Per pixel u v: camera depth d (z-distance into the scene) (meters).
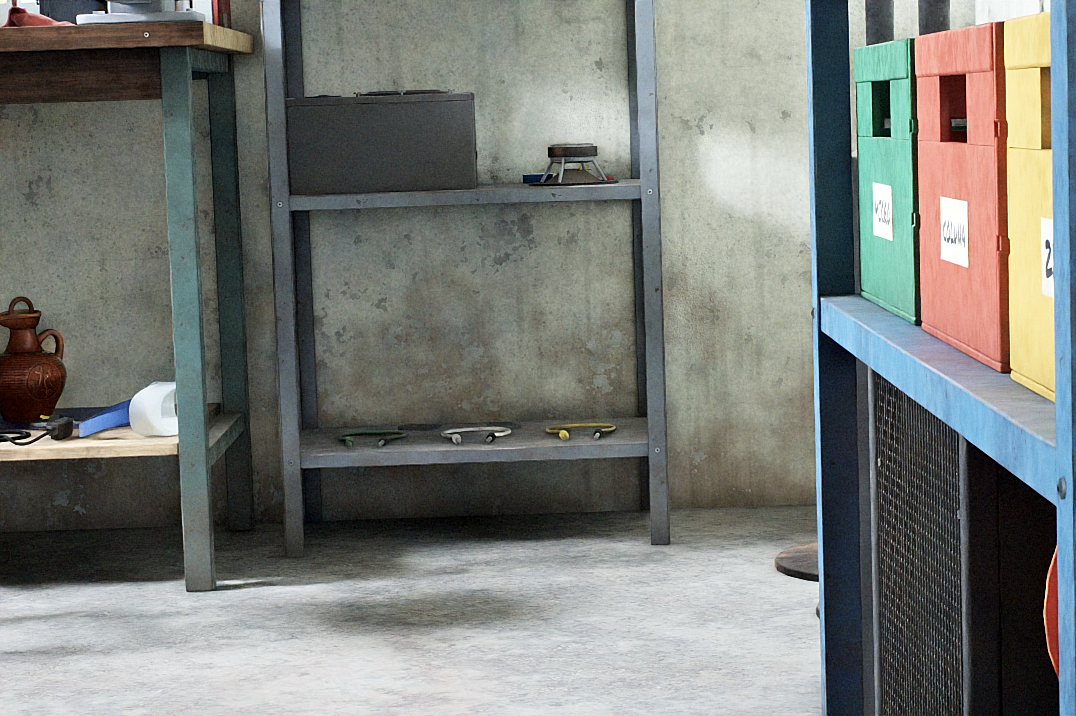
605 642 3.224
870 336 1.751
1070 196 1.077
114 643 3.323
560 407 4.256
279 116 3.859
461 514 4.274
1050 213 1.286
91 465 4.262
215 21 3.972
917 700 2.376
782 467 4.268
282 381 3.899
